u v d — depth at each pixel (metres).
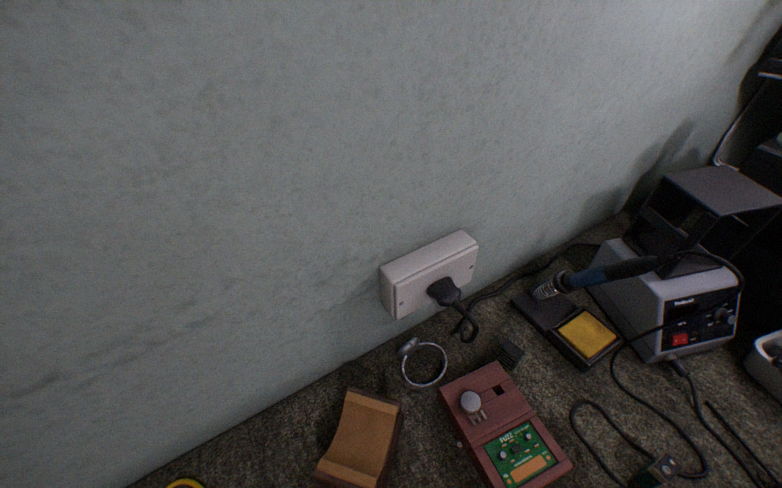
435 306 0.529
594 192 0.583
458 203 0.394
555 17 0.300
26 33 0.148
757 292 0.494
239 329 0.331
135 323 0.266
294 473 0.394
